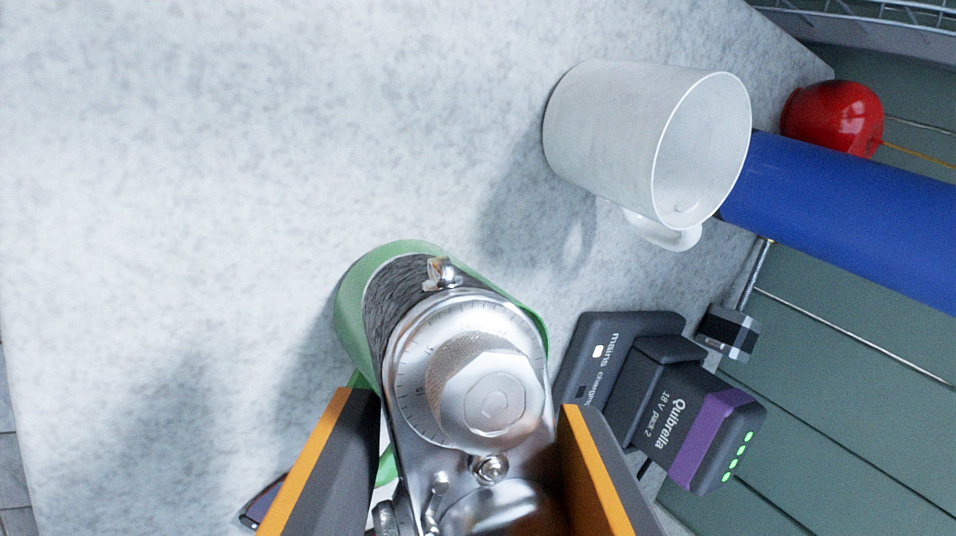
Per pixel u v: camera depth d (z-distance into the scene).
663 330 0.409
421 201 0.253
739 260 0.477
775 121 0.416
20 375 0.180
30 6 0.139
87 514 0.216
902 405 0.416
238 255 0.213
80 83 0.157
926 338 0.405
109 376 0.201
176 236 0.196
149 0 0.159
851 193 0.304
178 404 0.223
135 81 0.167
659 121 0.214
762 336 0.523
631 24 0.283
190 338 0.215
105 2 0.152
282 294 0.232
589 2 0.261
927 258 0.270
